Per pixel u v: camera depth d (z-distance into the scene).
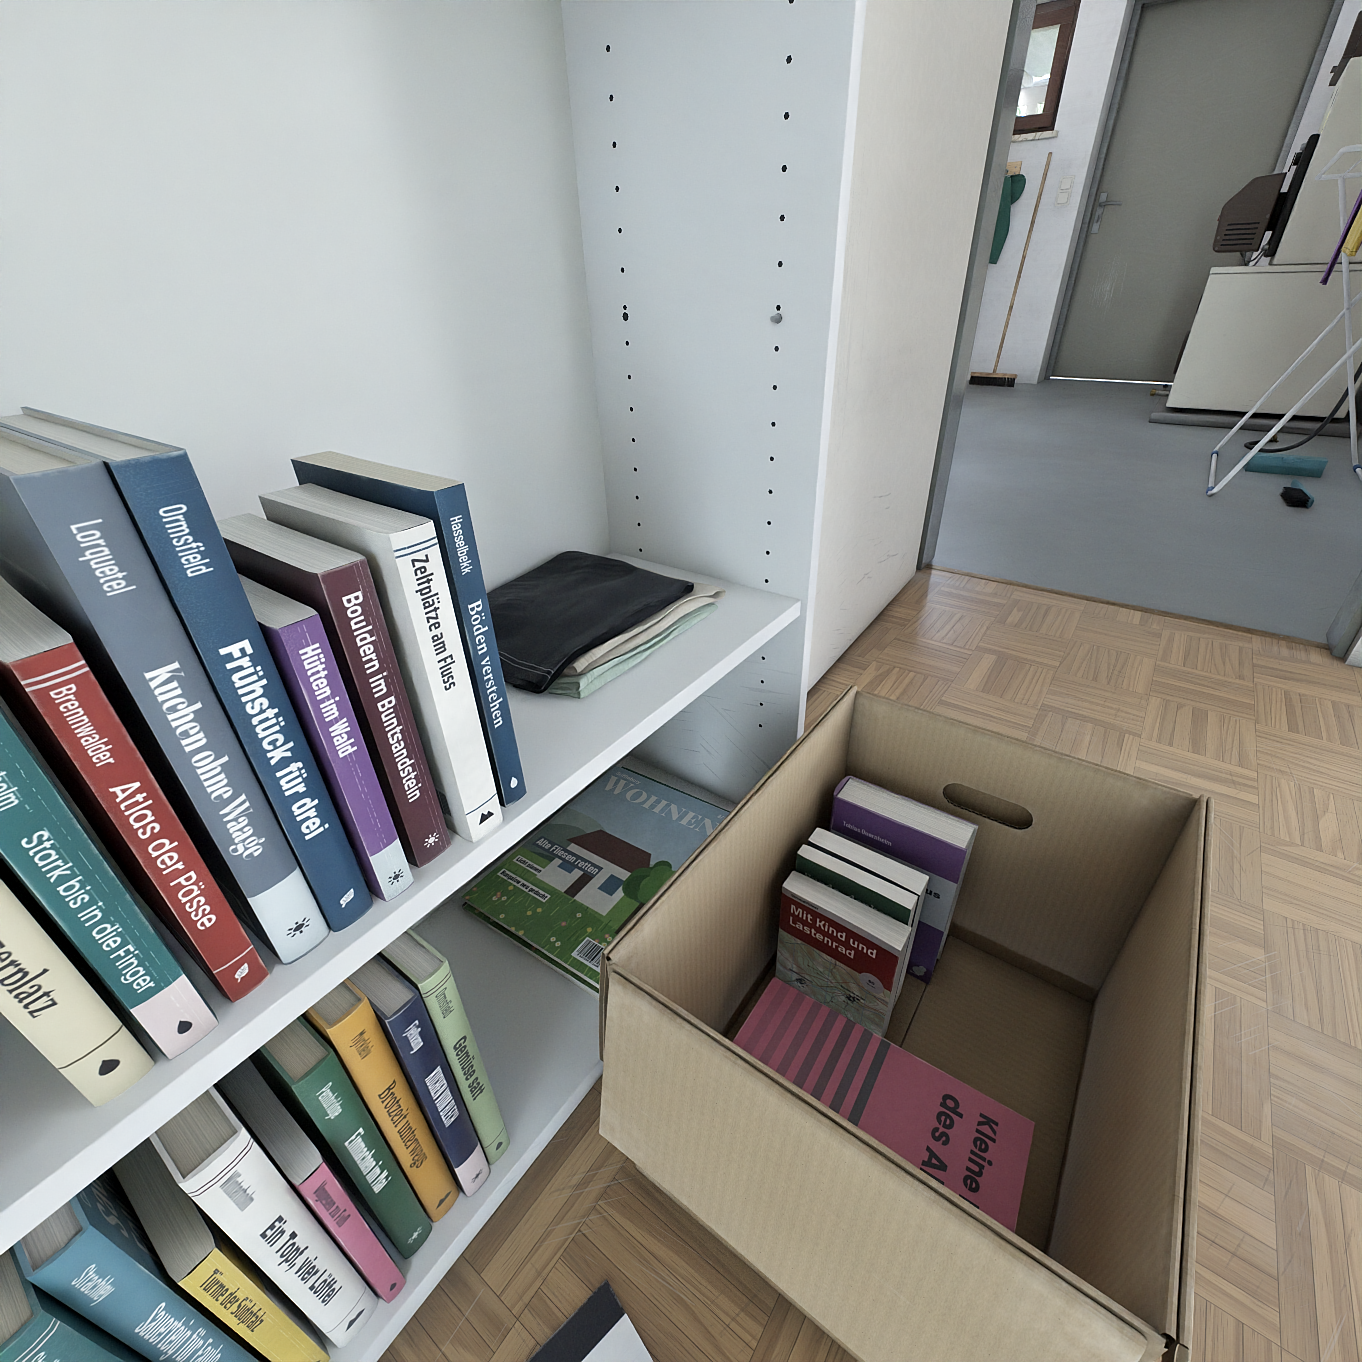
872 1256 0.352
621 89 0.560
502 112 0.544
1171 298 4.271
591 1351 0.488
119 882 0.250
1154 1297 0.292
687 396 0.655
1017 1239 0.304
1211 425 3.239
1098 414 3.598
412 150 0.496
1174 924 0.484
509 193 0.570
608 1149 0.604
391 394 0.536
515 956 0.694
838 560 1.187
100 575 0.221
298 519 0.337
